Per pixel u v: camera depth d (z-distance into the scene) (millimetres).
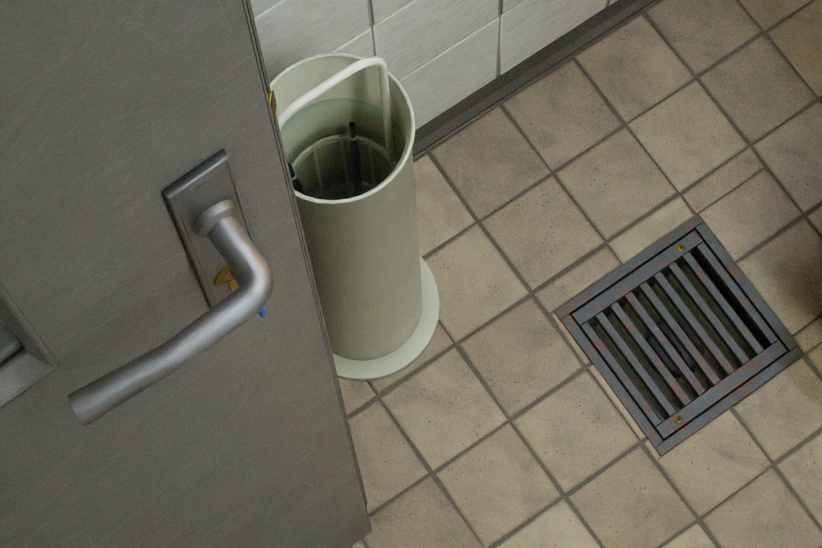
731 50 2179
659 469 2023
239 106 929
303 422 1475
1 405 1043
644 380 2054
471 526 2008
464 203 2128
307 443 1535
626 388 2053
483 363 2066
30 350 1033
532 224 2116
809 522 1998
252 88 922
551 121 2156
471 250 2108
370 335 1971
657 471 2022
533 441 2036
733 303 2142
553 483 2022
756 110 2153
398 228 1735
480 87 2100
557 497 2015
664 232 2108
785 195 2119
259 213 1061
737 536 1995
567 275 2096
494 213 2123
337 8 1714
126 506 1354
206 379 1238
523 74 2158
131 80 834
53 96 799
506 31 2008
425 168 2142
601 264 2099
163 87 860
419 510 2015
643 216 2117
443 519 2011
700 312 2087
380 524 2011
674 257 2098
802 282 2085
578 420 2042
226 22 848
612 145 2144
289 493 1632
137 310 1061
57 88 796
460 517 2012
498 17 1965
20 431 1095
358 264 1758
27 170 839
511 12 1973
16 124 798
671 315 2077
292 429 1471
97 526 1348
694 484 2015
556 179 2134
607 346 2136
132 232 969
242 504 1560
